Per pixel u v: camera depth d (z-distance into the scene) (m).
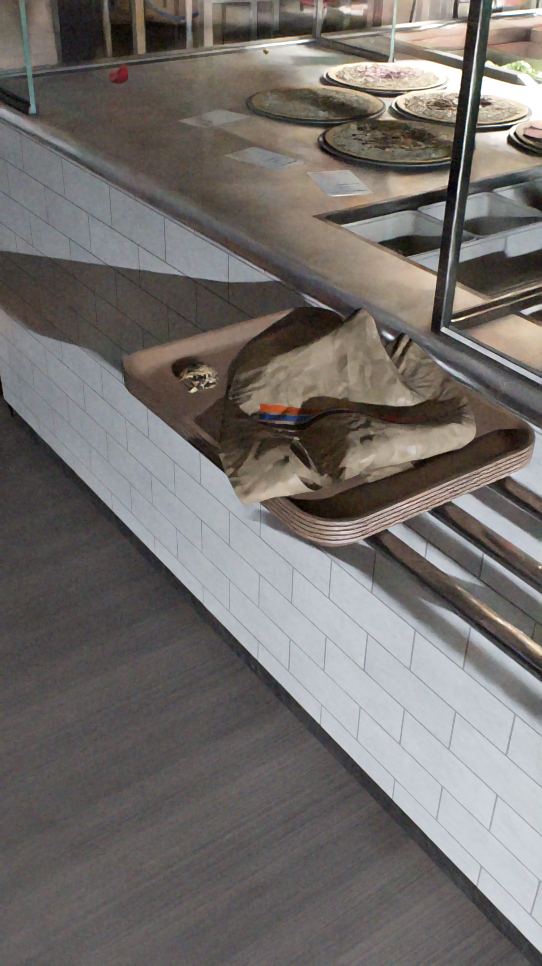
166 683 2.007
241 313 1.610
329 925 1.583
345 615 1.638
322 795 1.790
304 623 1.762
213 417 1.154
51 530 2.414
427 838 1.676
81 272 2.081
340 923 1.586
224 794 1.786
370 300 1.327
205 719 1.931
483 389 1.192
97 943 1.549
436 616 1.431
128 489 2.243
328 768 1.840
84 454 2.405
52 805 1.758
